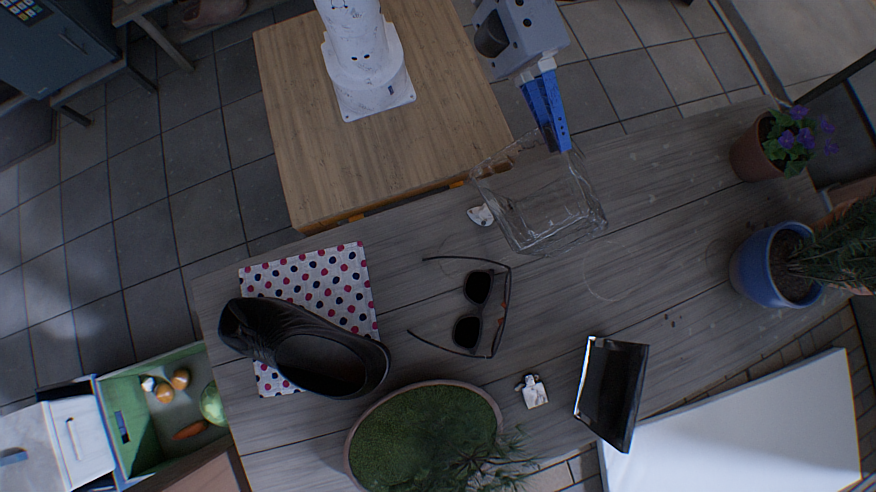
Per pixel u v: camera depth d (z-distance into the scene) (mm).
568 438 570
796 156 521
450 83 661
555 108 378
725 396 1226
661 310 604
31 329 1304
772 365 1290
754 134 561
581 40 1529
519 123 1456
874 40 1595
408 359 592
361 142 641
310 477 558
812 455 1164
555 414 577
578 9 1560
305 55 673
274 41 680
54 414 847
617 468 1180
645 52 1524
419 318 603
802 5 1616
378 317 603
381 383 586
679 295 608
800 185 645
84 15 1048
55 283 1342
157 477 489
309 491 553
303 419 574
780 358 1294
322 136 644
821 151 1305
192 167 1428
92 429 959
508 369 590
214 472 544
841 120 1172
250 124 1458
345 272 614
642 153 652
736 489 1152
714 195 640
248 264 617
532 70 374
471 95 657
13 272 1349
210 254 1367
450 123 647
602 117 1464
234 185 1418
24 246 1370
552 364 590
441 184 667
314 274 614
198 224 1387
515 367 590
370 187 628
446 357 593
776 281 505
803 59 1546
